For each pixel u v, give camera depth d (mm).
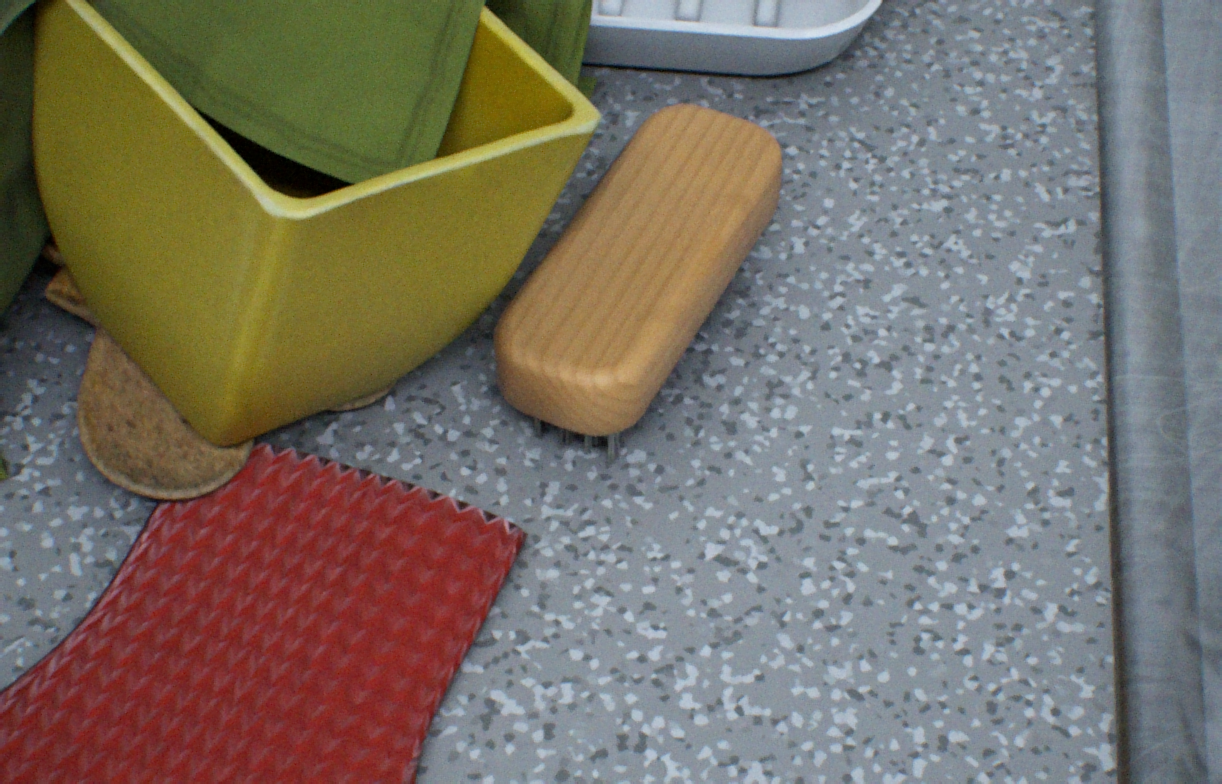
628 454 554
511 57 524
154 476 532
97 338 551
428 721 500
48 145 514
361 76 531
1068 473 550
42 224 556
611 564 533
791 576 530
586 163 620
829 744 501
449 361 574
